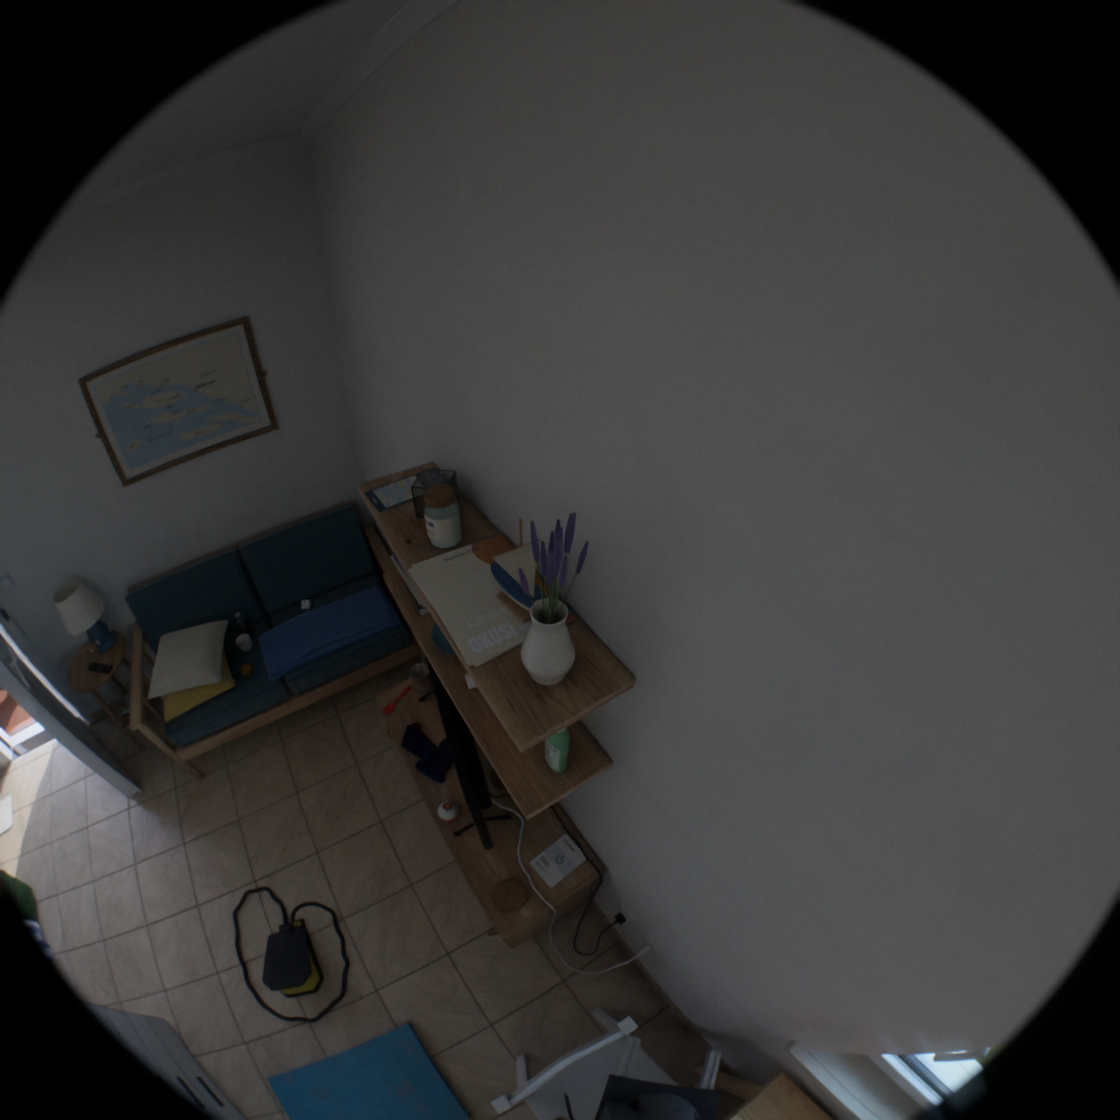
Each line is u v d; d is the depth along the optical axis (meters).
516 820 1.396
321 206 1.304
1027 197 0.121
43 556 1.444
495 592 0.808
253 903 1.557
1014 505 0.214
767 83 0.201
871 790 0.387
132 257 1.094
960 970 0.314
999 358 0.188
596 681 0.692
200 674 1.708
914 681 0.318
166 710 1.679
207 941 1.384
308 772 2.046
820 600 0.375
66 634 1.697
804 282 0.273
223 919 1.474
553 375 0.579
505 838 1.351
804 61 0.169
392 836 1.870
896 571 0.304
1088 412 0.152
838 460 0.313
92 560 1.646
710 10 0.181
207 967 1.299
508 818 1.395
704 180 0.290
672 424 0.444
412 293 0.873
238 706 1.853
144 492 1.680
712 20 0.188
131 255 1.085
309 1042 1.182
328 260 1.454
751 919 0.673
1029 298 0.155
